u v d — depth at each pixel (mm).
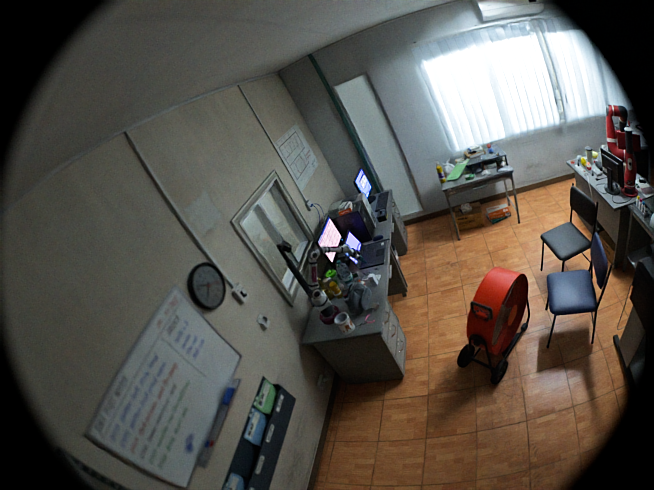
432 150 3612
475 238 3429
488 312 1804
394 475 1782
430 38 2653
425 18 2569
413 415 2145
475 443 1684
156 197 1503
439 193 3959
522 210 3337
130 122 1323
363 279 2607
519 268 2717
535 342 2030
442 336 2632
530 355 1973
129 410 1014
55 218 916
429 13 2513
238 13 814
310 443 2129
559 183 3295
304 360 2411
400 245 3785
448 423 1934
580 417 1312
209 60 1233
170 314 1411
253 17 942
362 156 3839
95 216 1125
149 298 1331
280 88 3311
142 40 573
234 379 1655
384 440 2077
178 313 1461
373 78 3204
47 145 652
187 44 839
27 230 771
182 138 1762
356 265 2754
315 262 2220
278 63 2685
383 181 4091
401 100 3304
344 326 2165
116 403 969
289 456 1865
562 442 1272
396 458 1898
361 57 3062
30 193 792
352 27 2361
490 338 1811
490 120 3094
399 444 1988
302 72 3311
